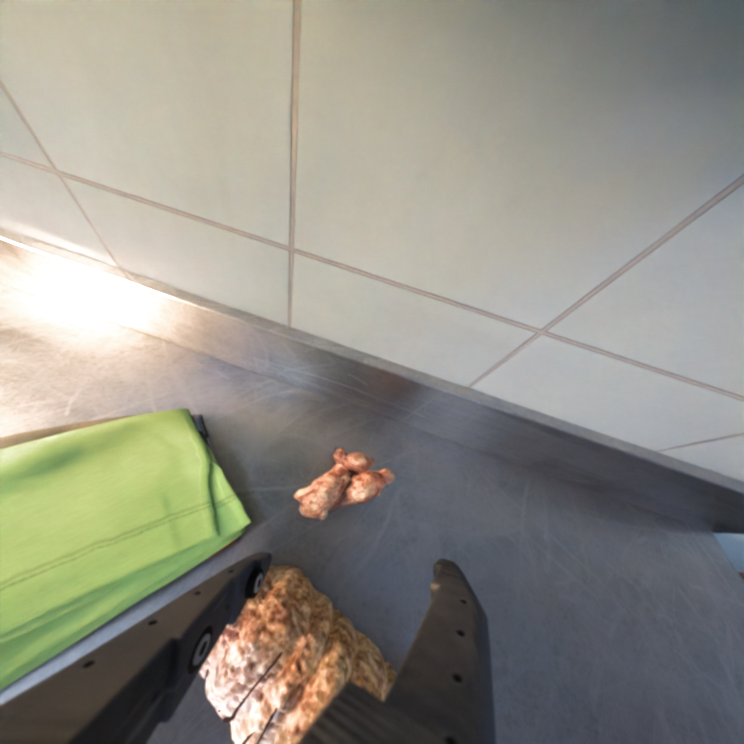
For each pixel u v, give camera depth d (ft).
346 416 0.749
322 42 0.254
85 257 0.641
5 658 0.306
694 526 0.746
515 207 0.312
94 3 0.279
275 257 0.476
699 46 0.199
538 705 0.409
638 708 0.433
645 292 0.344
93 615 0.343
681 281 0.323
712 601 0.596
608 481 0.685
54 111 0.383
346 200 0.362
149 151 0.389
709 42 0.197
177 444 0.502
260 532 0.493
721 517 0.662
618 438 0.598
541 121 0.253
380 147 0.305
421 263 0.403
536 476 0.747
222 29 0.266
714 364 0.394
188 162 0.385
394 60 0.249
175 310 0.642
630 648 0.493
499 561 0.554
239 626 0.310
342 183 0.347
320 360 0.629
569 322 0.409
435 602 0.193
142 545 0.389
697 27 0.194
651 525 0.714
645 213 0.283
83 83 0.343
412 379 0.584
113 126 0.375
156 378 0.695
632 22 0.200
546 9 0.206
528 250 0.345
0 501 0.384
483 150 0.281
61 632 0.329
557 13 0.206
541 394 0.557
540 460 0.703
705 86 0.212
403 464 0.675
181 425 0.528
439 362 0.571
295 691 0.278
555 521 0.655
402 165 0.312
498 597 0.505
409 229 0.368
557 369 0.490
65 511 0.394
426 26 0.229
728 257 0.292
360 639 0.352
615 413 0.537
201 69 0.296
